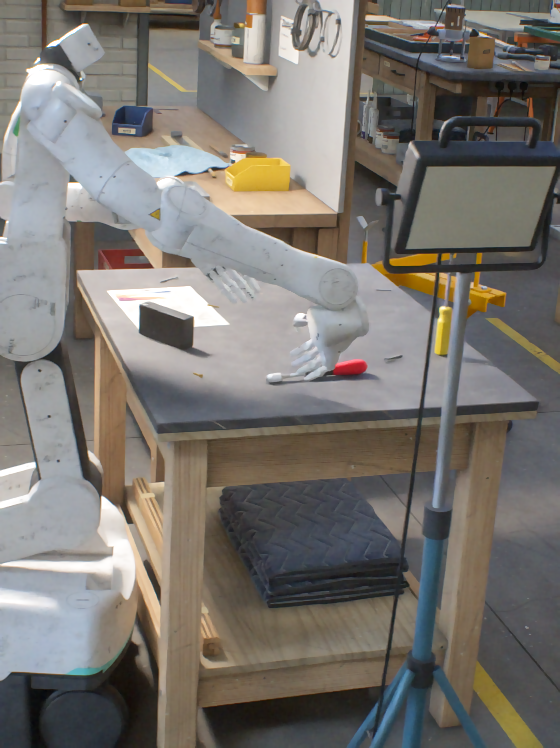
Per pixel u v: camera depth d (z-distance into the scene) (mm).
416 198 1896
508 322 5794
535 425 4696
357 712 3013
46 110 2283
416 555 3736
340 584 3044
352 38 3498
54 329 2595
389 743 2911
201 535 2620
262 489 3334
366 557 3047
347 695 3074
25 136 2479
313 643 2865
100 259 5043
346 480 3417
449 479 4227
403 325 3090
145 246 3819
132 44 6356
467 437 2741
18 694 2683
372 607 3022
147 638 3023
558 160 1916
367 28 7783
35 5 6166
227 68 4646
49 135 2283
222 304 3158
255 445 2606
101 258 4995
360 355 2878
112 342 2886
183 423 2475
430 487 4163
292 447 2631
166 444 2593
